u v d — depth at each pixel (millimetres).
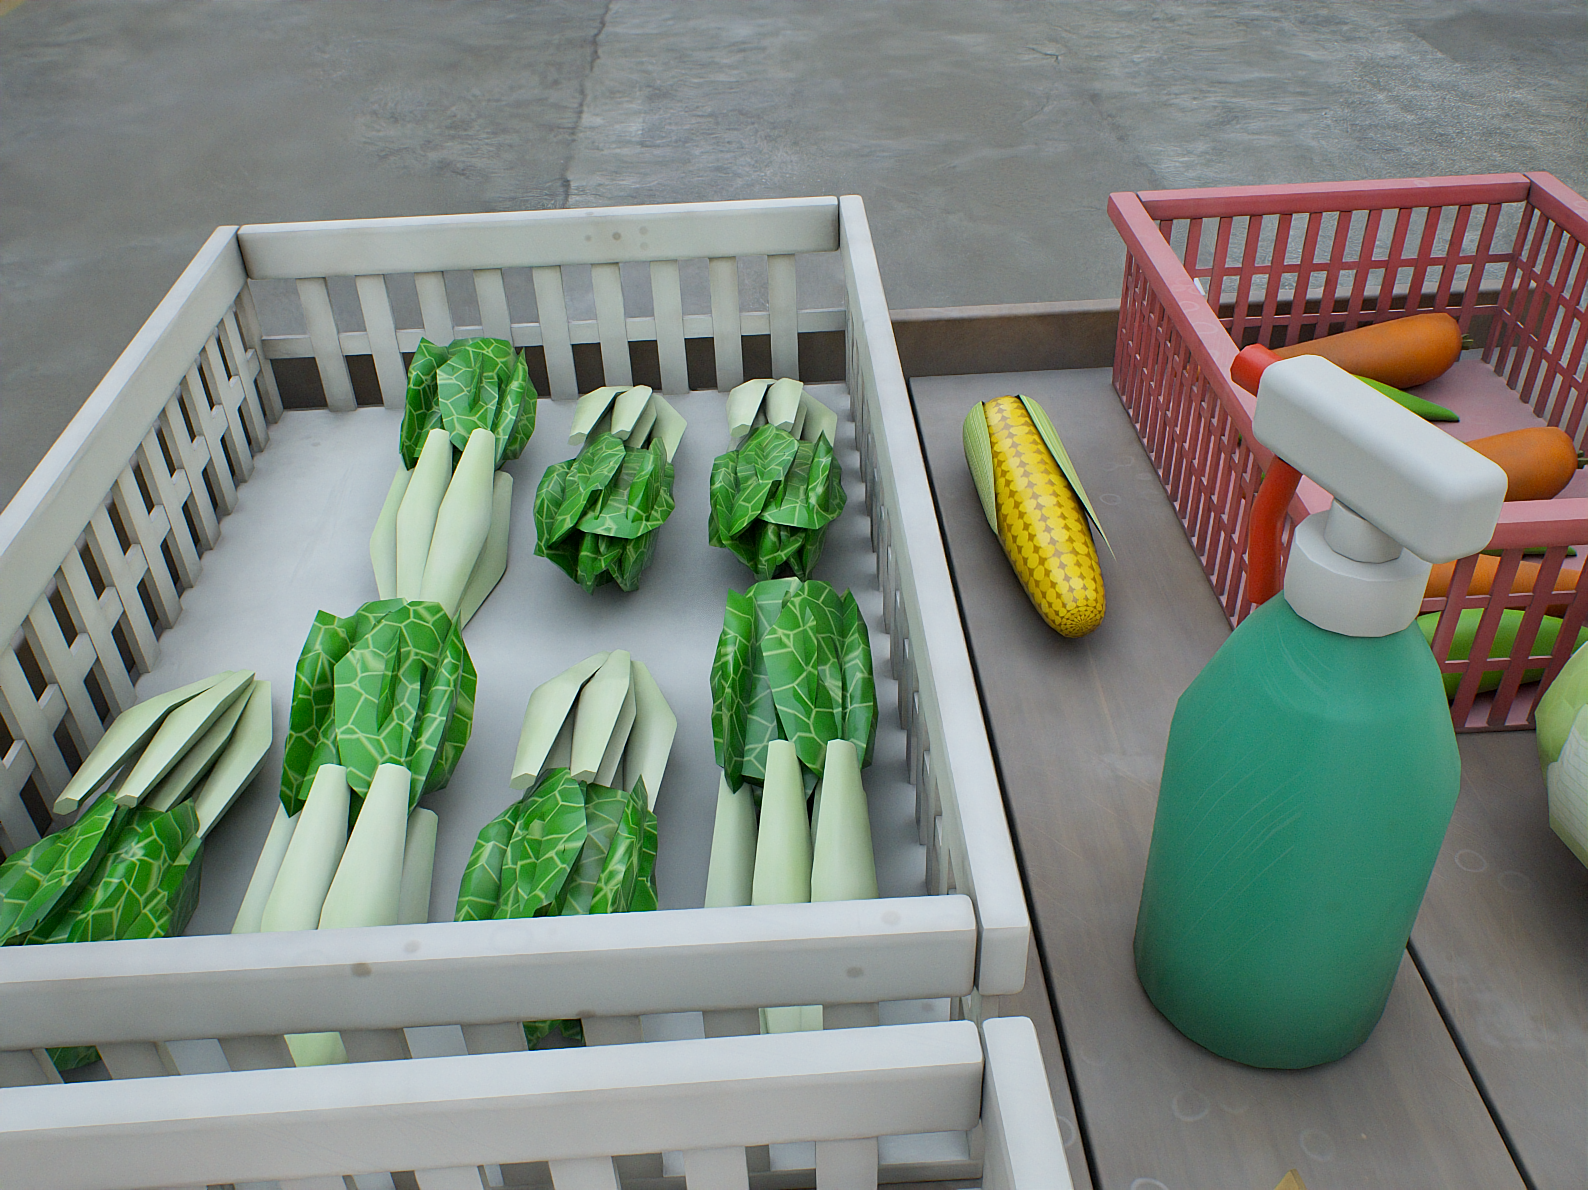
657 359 886
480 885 477
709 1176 366
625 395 775
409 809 532
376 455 819
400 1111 336
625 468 700
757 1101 342
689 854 556
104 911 456
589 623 681
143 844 488
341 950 373
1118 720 629
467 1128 342
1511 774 592
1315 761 407
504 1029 398
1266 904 434
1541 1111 466
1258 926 440
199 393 737
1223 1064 484
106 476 621
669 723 581
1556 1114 465
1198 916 456
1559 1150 454
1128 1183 450
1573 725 494
